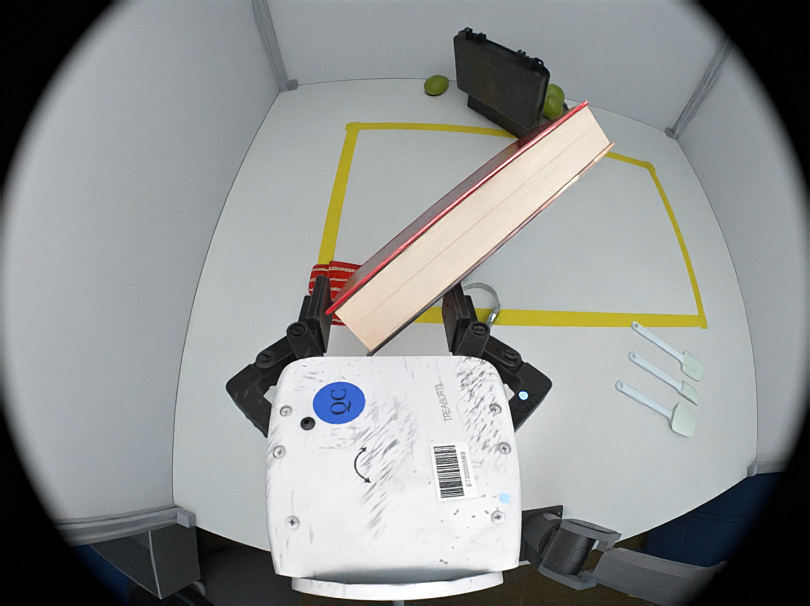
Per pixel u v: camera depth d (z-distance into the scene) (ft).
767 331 1.414
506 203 0.592
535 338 1.727
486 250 0.608
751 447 1.271
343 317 0.614
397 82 2.642
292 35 2.119
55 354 0.699
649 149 2.404
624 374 1.625
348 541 0.256
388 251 0.690
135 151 1.100
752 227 1.584
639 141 2.438
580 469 1.438
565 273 1.873
